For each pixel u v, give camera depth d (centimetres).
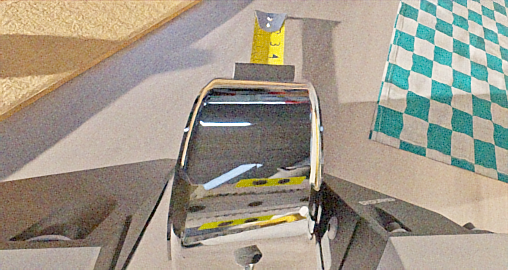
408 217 7.8
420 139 18.3
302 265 12.2
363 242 6.7
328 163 15.1
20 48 12.2
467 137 20.0
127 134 12.3
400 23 24.3
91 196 5.3
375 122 17.6
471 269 5.8
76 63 12.7
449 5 29.4
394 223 6.9
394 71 20.8
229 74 15.7
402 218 7.6
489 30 29.8
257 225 7.5
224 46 16.5
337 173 15.0
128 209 5.0
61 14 13.6
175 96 13.9
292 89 9.9
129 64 13.9
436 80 22.1
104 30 14.0
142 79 13.8
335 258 7.5
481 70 25.2
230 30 17.3
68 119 11.8
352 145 16.2
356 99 18.2
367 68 20.0
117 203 5.2
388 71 20.6
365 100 18.4
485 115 22.1
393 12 25.0
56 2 13.8
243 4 18.8
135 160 11.9
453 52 25.1
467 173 18.4
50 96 12.0
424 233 6.8
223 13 17.8
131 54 14.2
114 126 12.3
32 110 11.5
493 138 21.0
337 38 20.5
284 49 18.1
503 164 20.0
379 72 20.3
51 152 11.0
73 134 11.6
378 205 8.4
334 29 20.9
